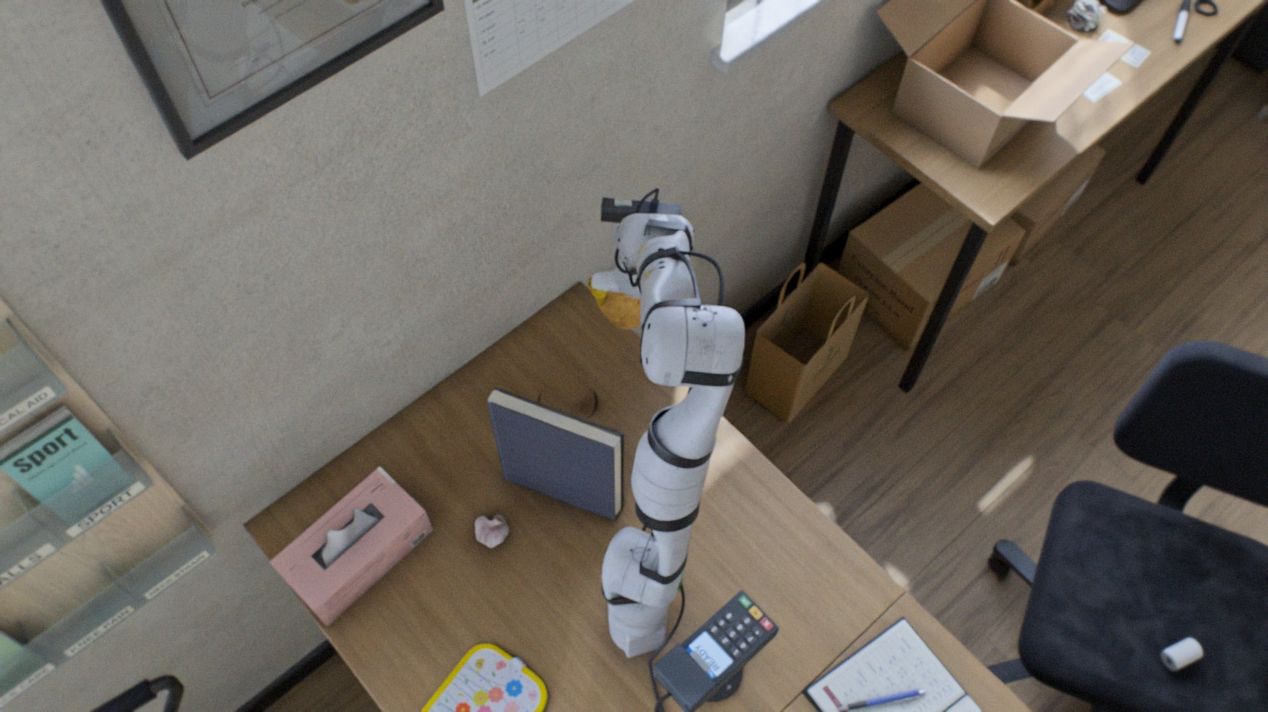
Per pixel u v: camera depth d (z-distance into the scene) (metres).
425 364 1.909
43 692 1.781
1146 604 2.050
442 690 1.699
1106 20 2.411
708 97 1.956
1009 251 2.803
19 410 1.241
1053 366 2.836
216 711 2.284
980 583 2.548
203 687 2.167
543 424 1.622
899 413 2.772
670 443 1.290
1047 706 2.407
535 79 1.577
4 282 1.180
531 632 1.752
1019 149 2.229
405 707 1.695
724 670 1.594
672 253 1.346
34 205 1.140
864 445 2.729
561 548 1.822
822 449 2.724
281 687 2.396
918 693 1.677
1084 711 2.401
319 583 1.708
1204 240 3.031
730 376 1.193
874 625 1.752
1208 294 2.942
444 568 1.807
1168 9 2.426
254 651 2.215
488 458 1.906
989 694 1.696
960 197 2.169
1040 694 2.420
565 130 1.717
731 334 1.178
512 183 1.716
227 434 1.648
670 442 1.290
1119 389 2.800
